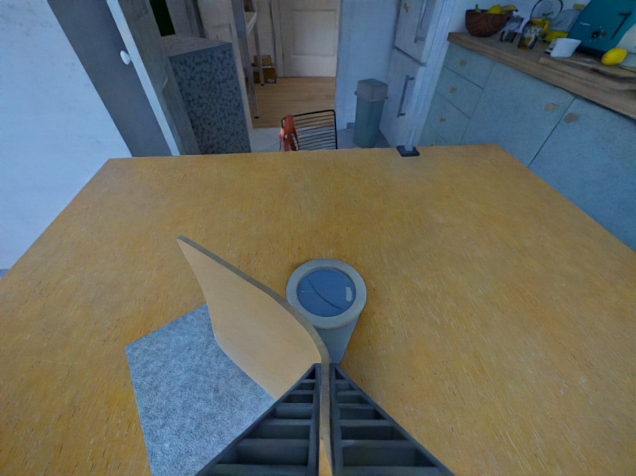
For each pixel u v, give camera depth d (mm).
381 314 447
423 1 1495
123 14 707
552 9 1515
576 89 878
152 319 433
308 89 3584
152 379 366
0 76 743
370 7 2022
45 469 302
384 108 2382
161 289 474
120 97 905
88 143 902
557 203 678
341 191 697
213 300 240
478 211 649
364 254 542
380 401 356
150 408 342
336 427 83
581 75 882
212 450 313
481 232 596
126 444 319
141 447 317
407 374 381
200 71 1331
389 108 2262
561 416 348
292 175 748
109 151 929
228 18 1911
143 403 346
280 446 75
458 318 445
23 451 312
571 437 332
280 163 793
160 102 886
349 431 84
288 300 273
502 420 344
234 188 698
